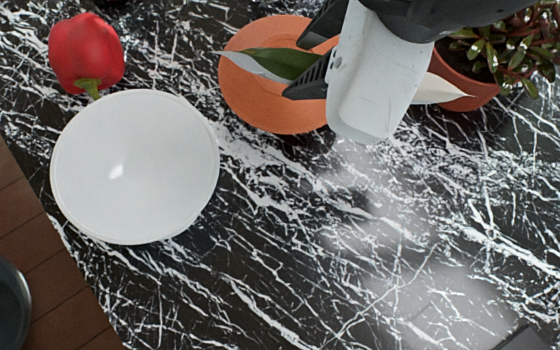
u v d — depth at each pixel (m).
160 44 0.639
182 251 0.558
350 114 0.259
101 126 0.502
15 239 1.414
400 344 0.533
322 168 0.592
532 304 0.548
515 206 0.582
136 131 0.504
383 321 0.540
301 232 0.568
